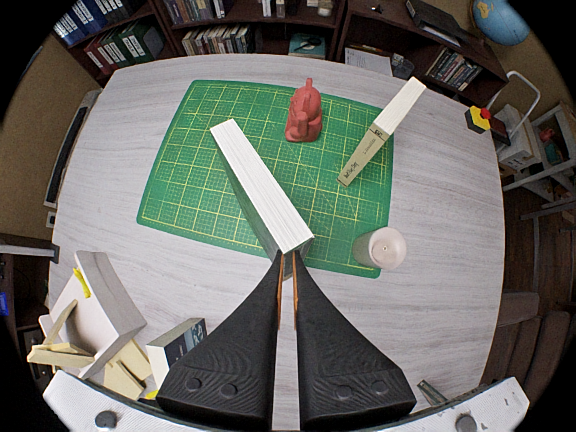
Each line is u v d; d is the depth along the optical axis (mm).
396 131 504
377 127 247
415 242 456
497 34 409
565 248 1302
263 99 506
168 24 665
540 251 1285
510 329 1155
